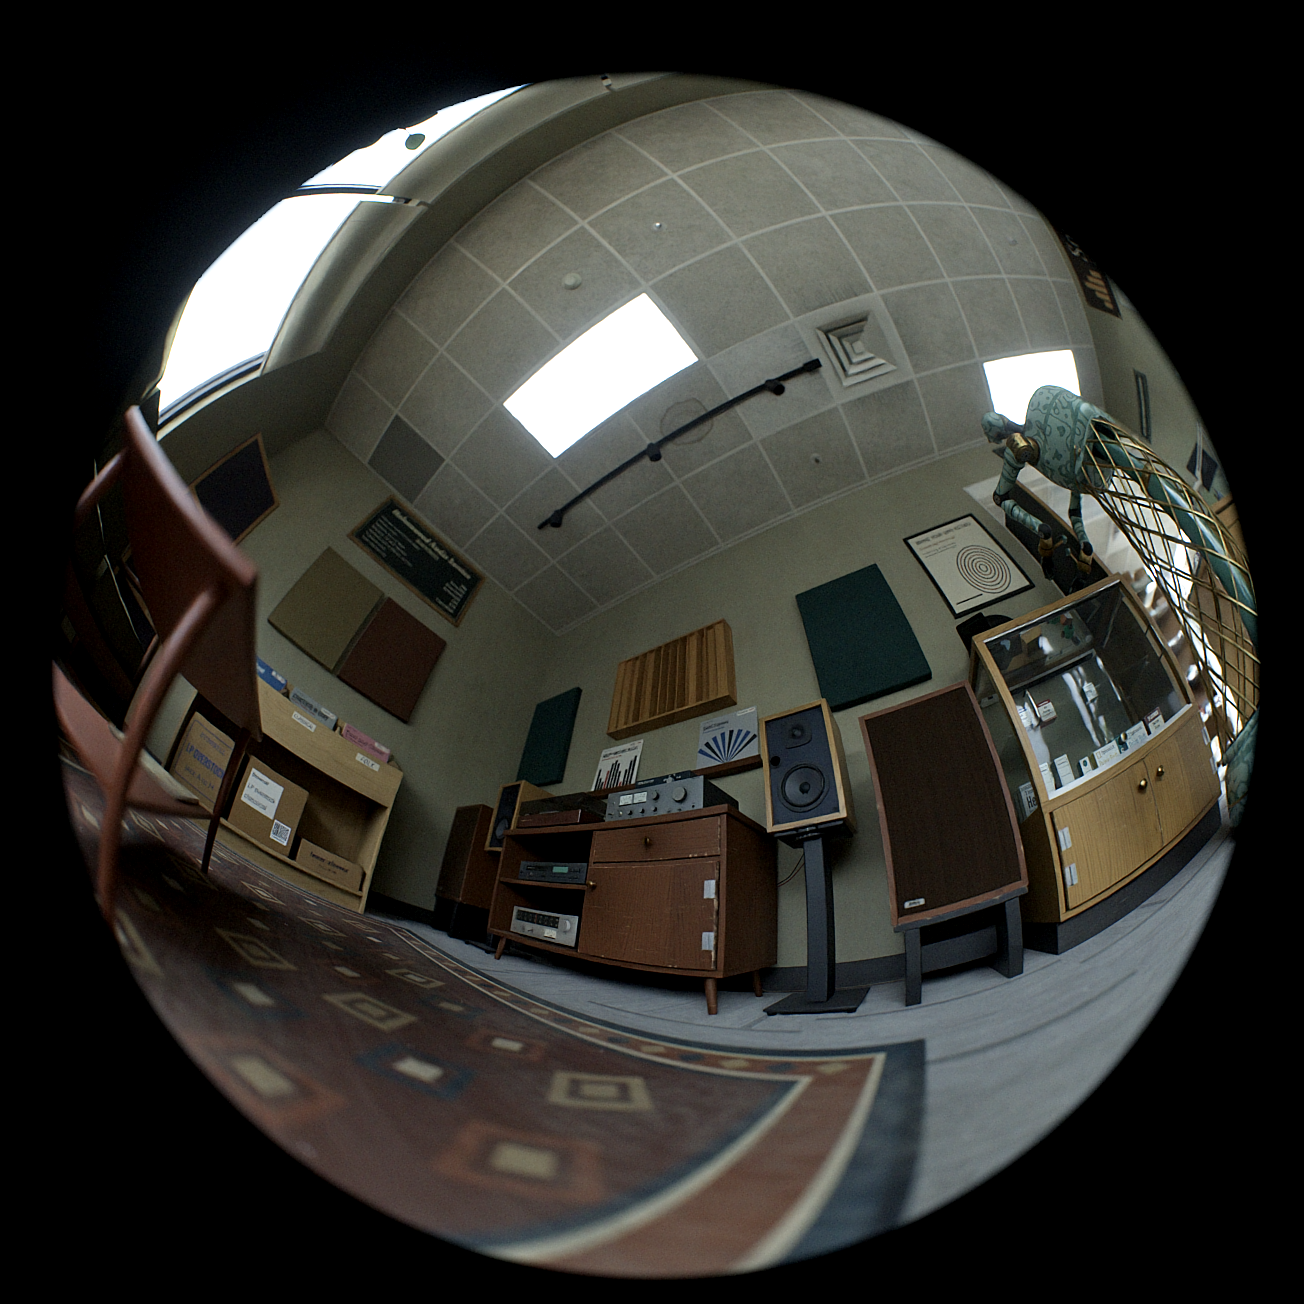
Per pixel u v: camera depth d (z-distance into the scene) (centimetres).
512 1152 9.5
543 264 115.2
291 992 18.2
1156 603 104.2
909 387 152.9
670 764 191.3
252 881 52.4
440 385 173.2
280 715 107.7
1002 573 123.8
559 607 333.9
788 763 111.1
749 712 179.1
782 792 106.1
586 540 277.3
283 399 100.2
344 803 153.7
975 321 94.4
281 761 127.7
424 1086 15.4
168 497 8.7
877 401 167.4
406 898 164.2
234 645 25.7
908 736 87.2
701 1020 65.5
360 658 186.5
